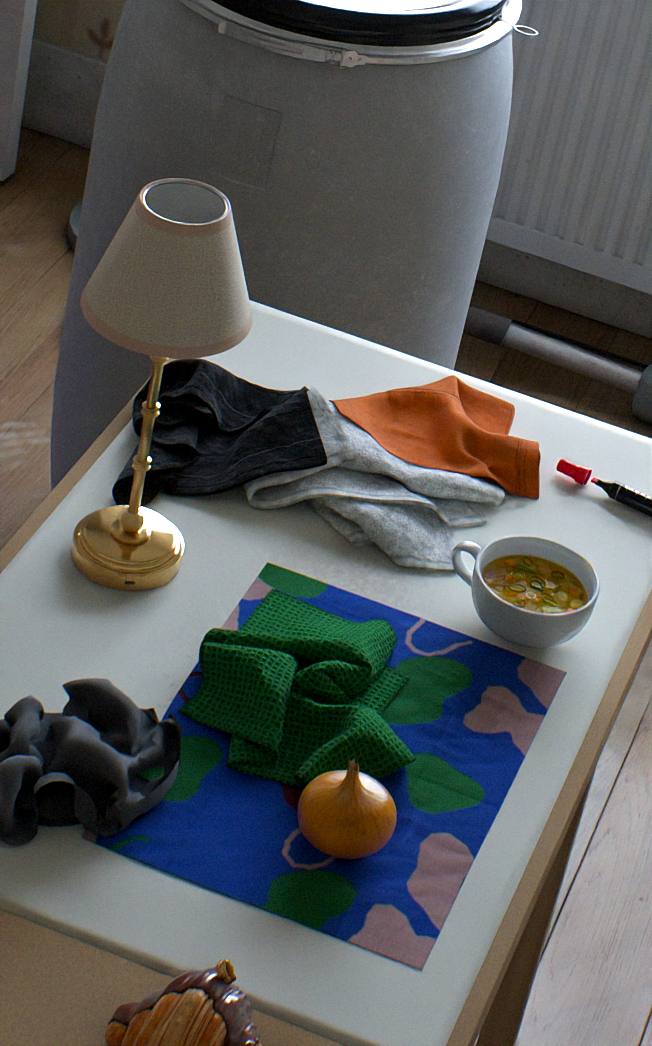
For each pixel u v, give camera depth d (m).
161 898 2.024
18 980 1.926
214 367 2.580
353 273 3.053
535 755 2.253
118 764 2.068
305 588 2.385
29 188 4.321
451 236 3.119
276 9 2.925
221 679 2.223
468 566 2.463
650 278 4.152
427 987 1.999
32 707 2.121
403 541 2.451
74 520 2.406
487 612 2.344
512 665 2.349
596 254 4.163
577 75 4.048
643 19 3.969
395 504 2.486
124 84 3.073
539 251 4.192
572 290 4.302
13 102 4.238
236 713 2.201
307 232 3.012
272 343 2.725
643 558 2.530
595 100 4.056
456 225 3.117
